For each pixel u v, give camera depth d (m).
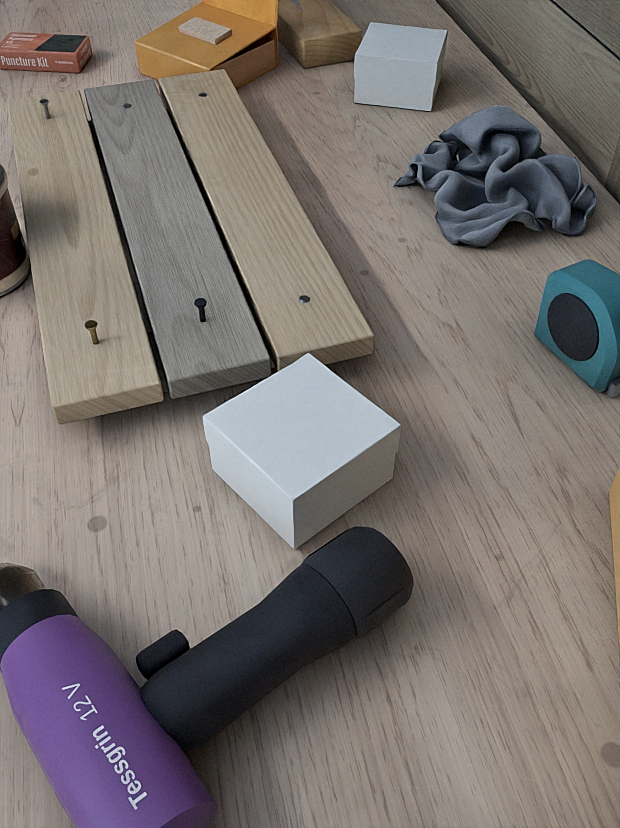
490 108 0.710
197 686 0.367
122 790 0.327
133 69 0.889
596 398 0.549
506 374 0.565
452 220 0.672
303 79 0.873
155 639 0.429
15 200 0.713
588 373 0.547
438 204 0.670
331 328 0.540
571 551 0.466
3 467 0.509
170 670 0.374
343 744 0.392
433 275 0.641
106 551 0.466
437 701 0.406
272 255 0.595
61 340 0.532
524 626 0.434
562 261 0.653
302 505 0.439
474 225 0.658
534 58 0.914
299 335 0.536
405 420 0.535
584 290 0.525
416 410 0.542
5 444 0.521
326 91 0.854
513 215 0.639
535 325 0.588
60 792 0.341
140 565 0.460
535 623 0.435
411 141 0.783
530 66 0.926
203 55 0.828
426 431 0.529
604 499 0.491
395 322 0.602
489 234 0.648
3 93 0.851
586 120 0.834
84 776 0.334
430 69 0.790
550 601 0.444
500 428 0.531
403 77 0.802
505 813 0.370
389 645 0.427
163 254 0.596
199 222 0.624
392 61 0.793
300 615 0.391
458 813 0.371
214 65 0.814
